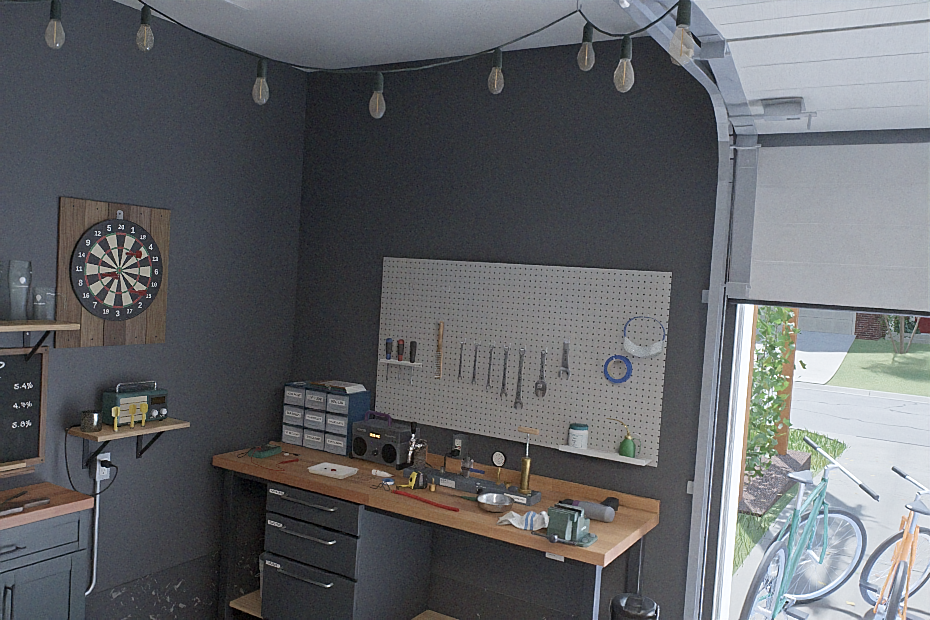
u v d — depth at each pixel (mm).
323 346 4028
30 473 2967
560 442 3319
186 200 3479
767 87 2494
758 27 2172
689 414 3059
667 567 3111
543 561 3393
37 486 2957
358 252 3903
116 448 3276
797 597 4549
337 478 3329
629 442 3091
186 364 3551
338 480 3298
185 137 3448
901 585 3599
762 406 7391
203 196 3558
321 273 4030
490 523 2853
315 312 4054
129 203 3237
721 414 2996
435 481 3320
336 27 3274
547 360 3346
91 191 3088
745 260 2866
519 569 3454
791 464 8366
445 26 3170
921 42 2130
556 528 2615
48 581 2762
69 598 2834
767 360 7400
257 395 3944
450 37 3314
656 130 3115
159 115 3326
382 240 3825
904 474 4474
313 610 3297
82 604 2876
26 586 2695
